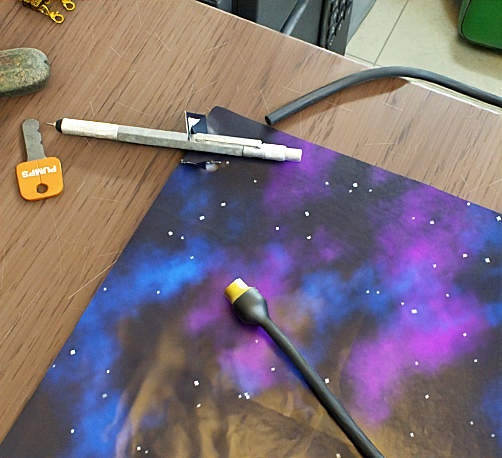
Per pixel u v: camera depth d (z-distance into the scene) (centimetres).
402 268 44.2
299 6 102.5
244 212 45.7
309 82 49.9
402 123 48.7
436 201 46.1
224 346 42.1
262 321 41.7
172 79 49.9
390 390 41.2
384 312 43.0
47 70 49.0
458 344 42.3
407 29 148.2
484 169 47.3
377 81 50.0
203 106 49.1
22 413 40.5
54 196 46.1
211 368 41.6
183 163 47.1
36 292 43.5
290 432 40.2
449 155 47.7
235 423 40.3
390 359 41.9
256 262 44.3
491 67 144.5
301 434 40.1
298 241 44.9
